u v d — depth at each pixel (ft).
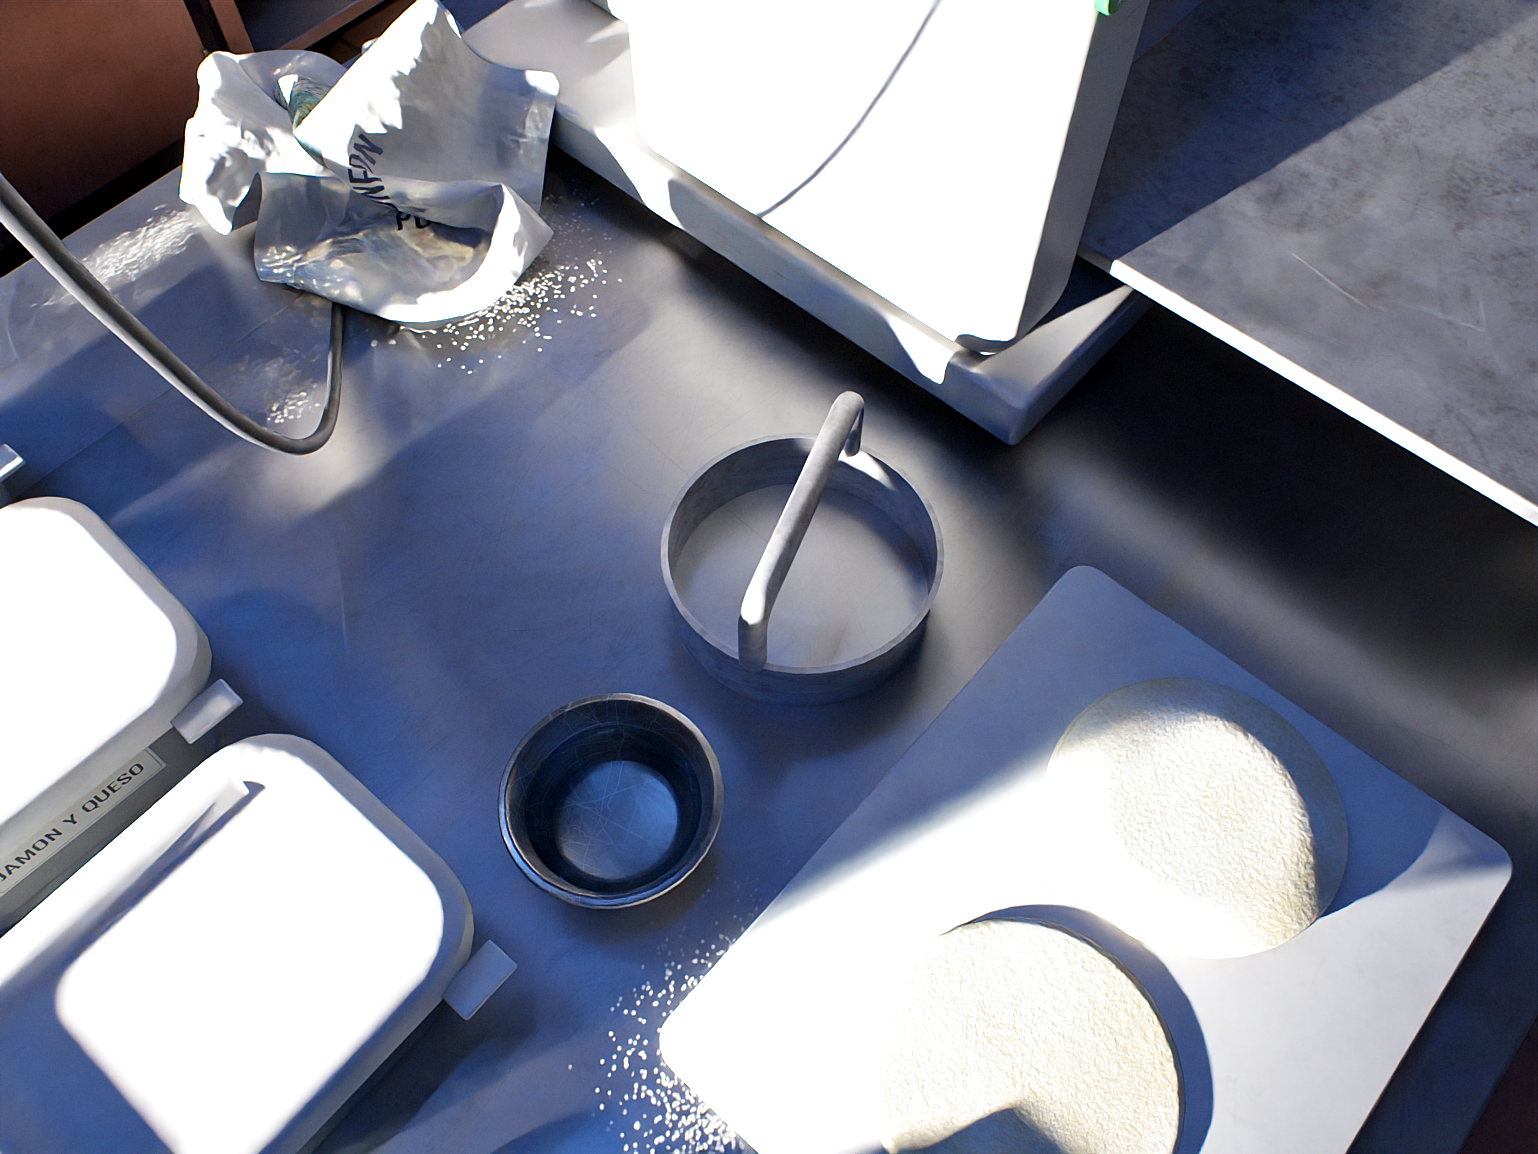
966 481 2.121
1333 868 1.729
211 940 1.453
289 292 2.323
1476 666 1.955
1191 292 1.960
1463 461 1.804
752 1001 1.665
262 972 1.435
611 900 1.629
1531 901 1.774
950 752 1.838
